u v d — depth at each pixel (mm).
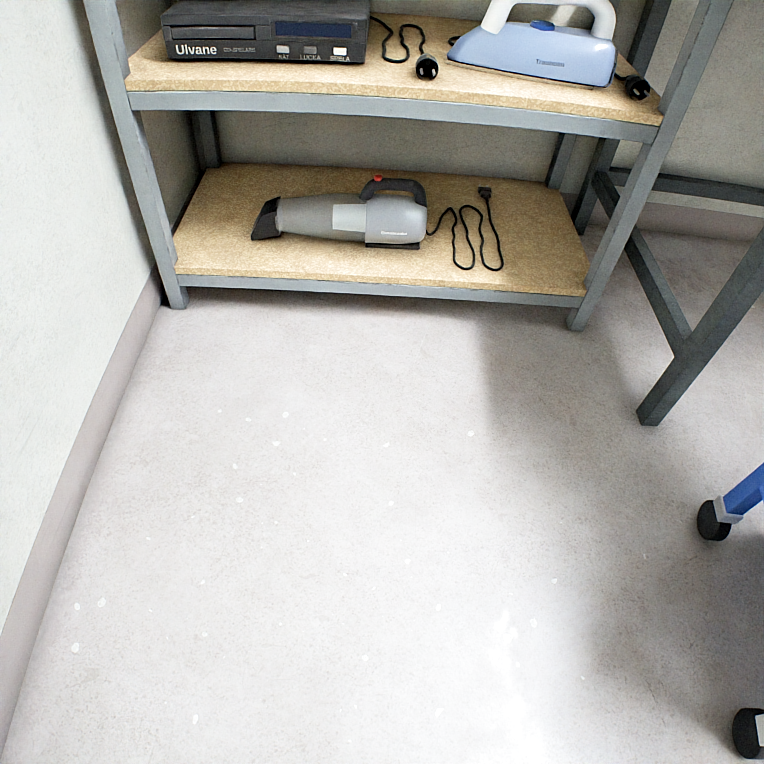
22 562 665
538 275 1086
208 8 757
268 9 757
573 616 760
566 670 709
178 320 1114
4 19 537
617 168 1265
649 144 815
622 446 964
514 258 1119
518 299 1088
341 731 649
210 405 975
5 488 629
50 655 678
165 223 978
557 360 1097
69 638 696
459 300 1200
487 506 873
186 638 712
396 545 822
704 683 696
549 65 792
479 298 1090
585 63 780
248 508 848
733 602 776
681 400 1045
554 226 1211
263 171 1301
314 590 769
